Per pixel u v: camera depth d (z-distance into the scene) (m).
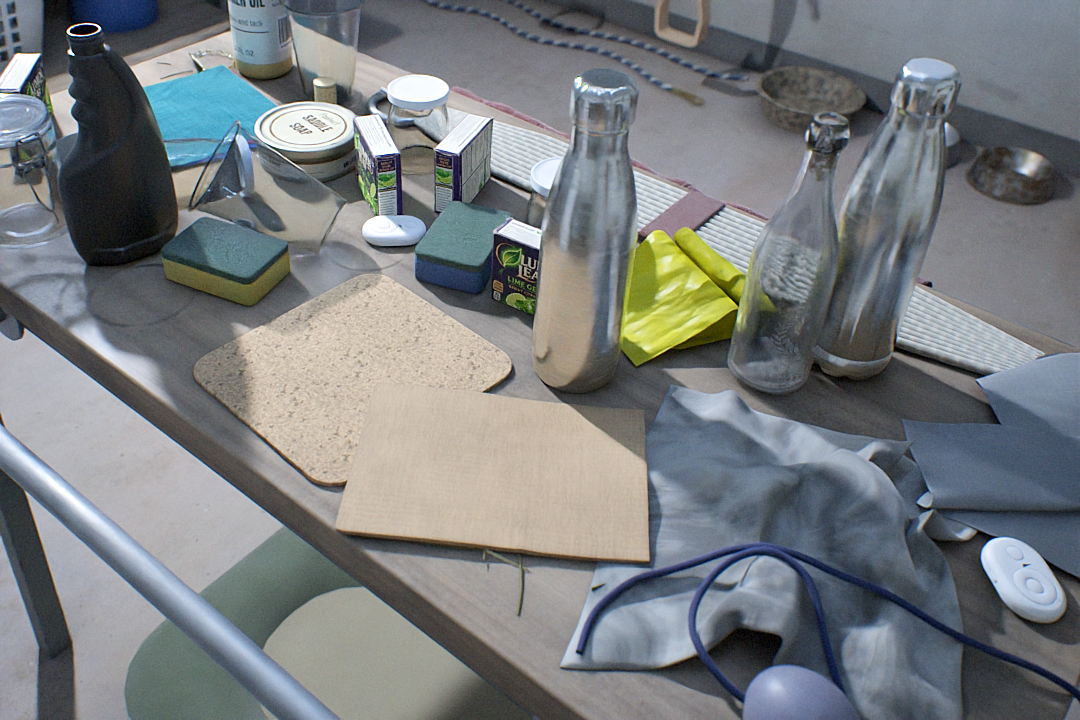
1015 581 0.688
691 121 2.968
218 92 1.226
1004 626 0.678
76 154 0.893
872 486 0.707
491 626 0.664
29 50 2.443
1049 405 0.825
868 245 0.782
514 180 1.087
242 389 0.825
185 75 1.272
